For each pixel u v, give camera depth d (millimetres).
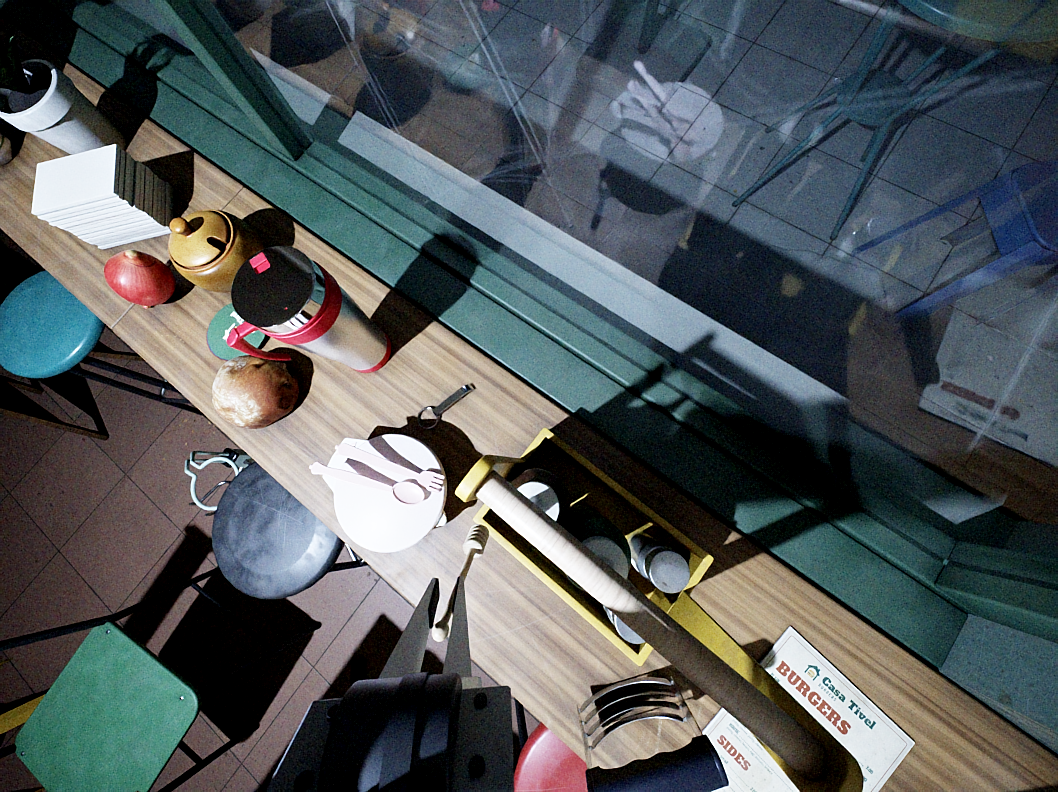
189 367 509
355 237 531
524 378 467
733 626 388
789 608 387
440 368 477
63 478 1533
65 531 1484
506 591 415
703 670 166
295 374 477
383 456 406
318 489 458
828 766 155
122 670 915
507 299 478
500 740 140
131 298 486
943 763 350
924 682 364
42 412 1388
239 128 579
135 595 1405
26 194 602
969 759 349
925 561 377
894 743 354
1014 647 333
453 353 480
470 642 407
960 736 353
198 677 1324
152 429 1544
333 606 1334
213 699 1304
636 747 374
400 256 518
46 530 1492
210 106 594
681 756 281
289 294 315
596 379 457
